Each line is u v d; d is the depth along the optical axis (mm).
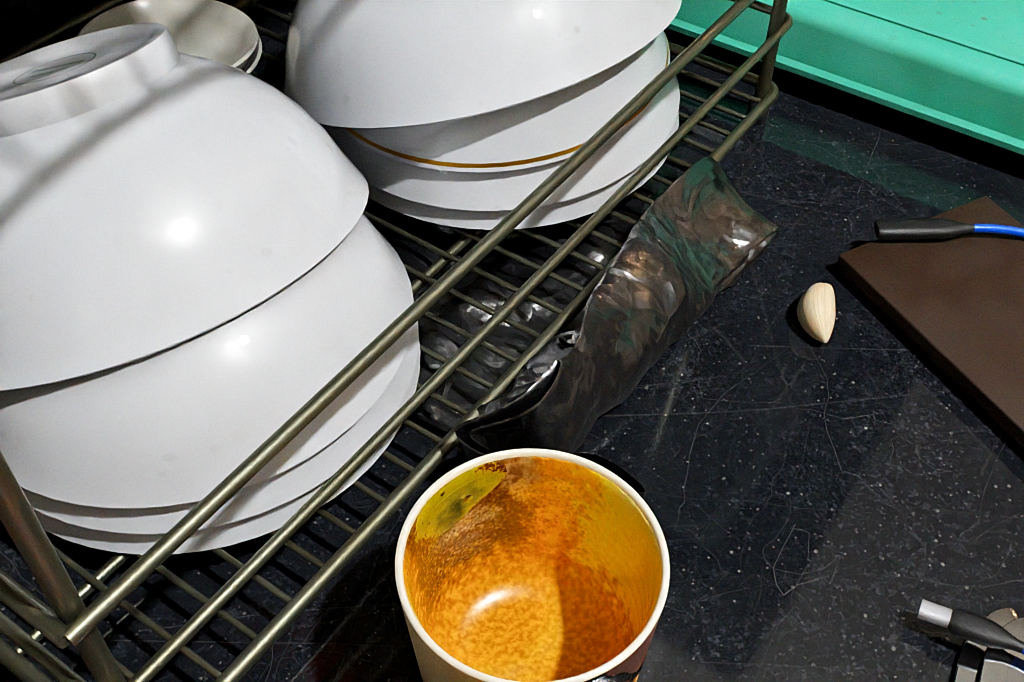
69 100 371
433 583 367
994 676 376
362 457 369
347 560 391
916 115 569
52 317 358
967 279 496
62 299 357
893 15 579
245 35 554
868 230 534
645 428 454
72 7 574
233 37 562
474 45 445
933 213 542
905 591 405
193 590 382
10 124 371
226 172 377
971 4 586
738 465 442
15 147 369
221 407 369
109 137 369
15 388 364
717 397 465
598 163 490
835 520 425
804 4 585
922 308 484
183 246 364
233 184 377
